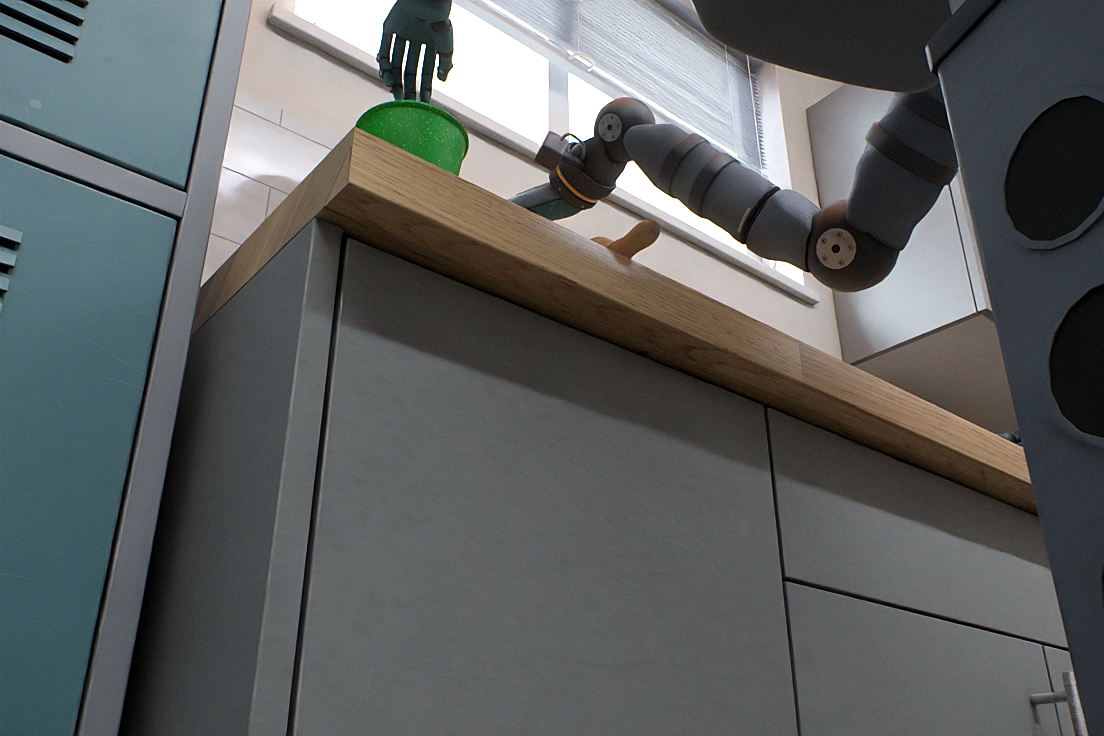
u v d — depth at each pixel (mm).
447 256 594
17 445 524
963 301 1868
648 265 1730
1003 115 371
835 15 598
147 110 645
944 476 947
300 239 564
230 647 477
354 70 1427
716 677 641
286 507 483
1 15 601
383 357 553
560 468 613
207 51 693
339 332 540
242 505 518
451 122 692
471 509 557
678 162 897
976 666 858
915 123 763
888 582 813
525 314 640
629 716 581
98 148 613
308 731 452
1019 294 350
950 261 1915
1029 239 348
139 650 584
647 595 625
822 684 710
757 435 763
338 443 515
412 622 507
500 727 520
